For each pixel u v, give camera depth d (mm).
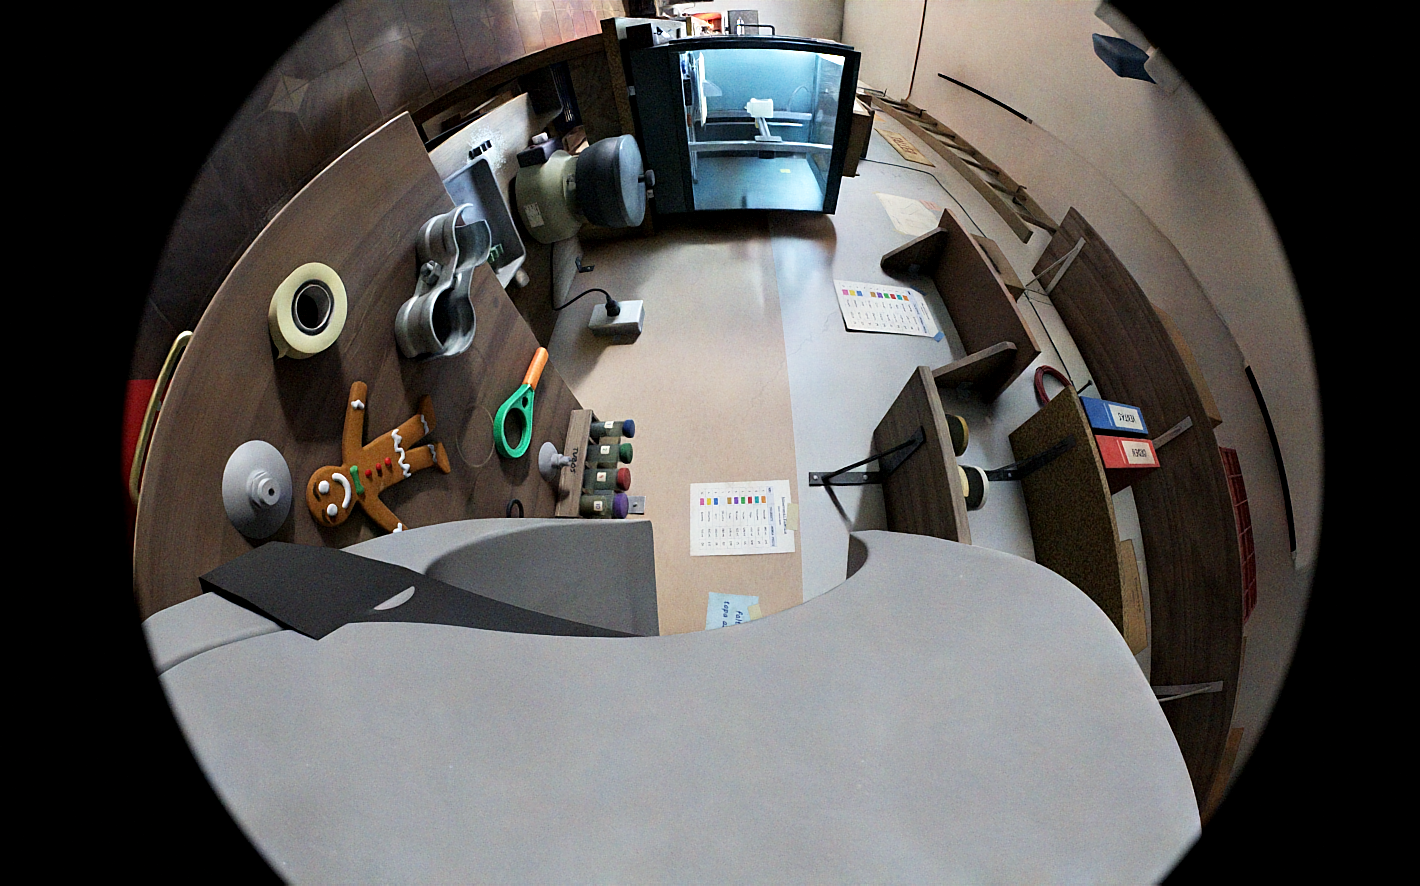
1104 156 481
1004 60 643
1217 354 304
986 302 581
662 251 846
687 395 661
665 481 598
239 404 63
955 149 1360
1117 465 356
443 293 221
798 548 546
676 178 705
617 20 311
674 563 545
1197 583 271
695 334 720
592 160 458
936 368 672
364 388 160
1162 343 382
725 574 536
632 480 600
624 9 1495
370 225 133
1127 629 264
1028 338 474
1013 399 640
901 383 658
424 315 182
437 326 233
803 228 874
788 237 855
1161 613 369
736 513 571
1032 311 758
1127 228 554
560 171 480
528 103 417
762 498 578
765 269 798
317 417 125
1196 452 311
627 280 804
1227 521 203
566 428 509
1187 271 339
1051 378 663
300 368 107
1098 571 344
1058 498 456
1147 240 477
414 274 193
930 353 688
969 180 1042
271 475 84
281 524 95
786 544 548
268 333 77
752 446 616
